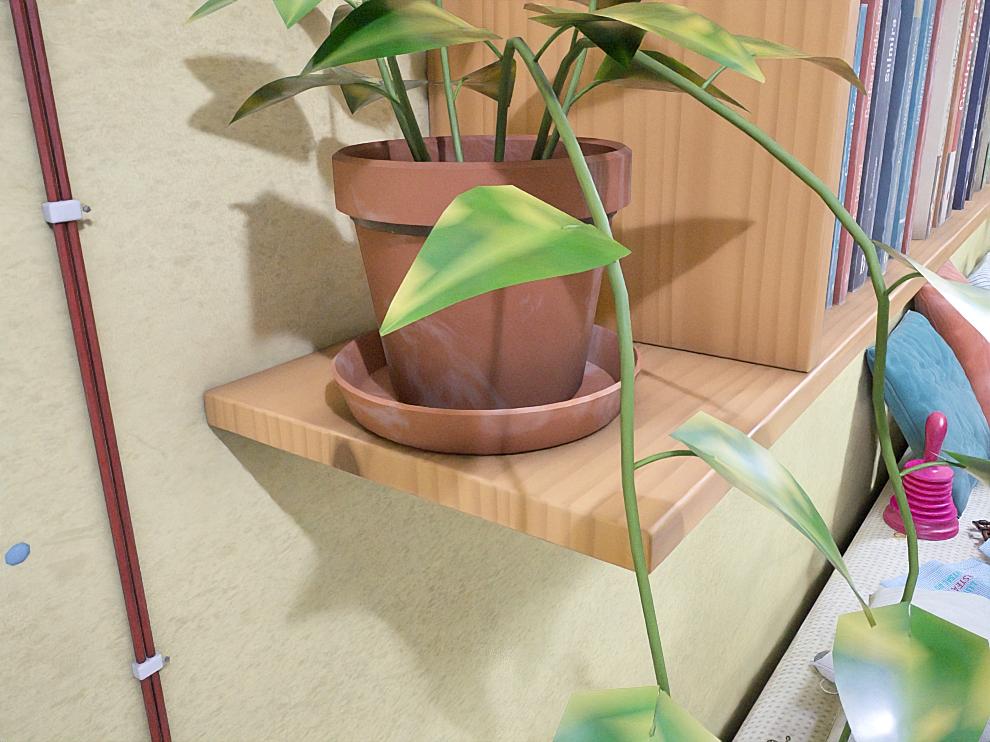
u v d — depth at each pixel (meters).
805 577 1.626
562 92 0.457
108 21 0.347
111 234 0.364
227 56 0.395
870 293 0.565
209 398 0.413
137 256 0.376
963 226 0.780
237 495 0.447
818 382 0.434
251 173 0.417
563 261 0.186
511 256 0.187
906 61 0.557
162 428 0.402
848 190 0.517
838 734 1.029
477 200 0.201
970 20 0.718
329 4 0.438
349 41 0.271
